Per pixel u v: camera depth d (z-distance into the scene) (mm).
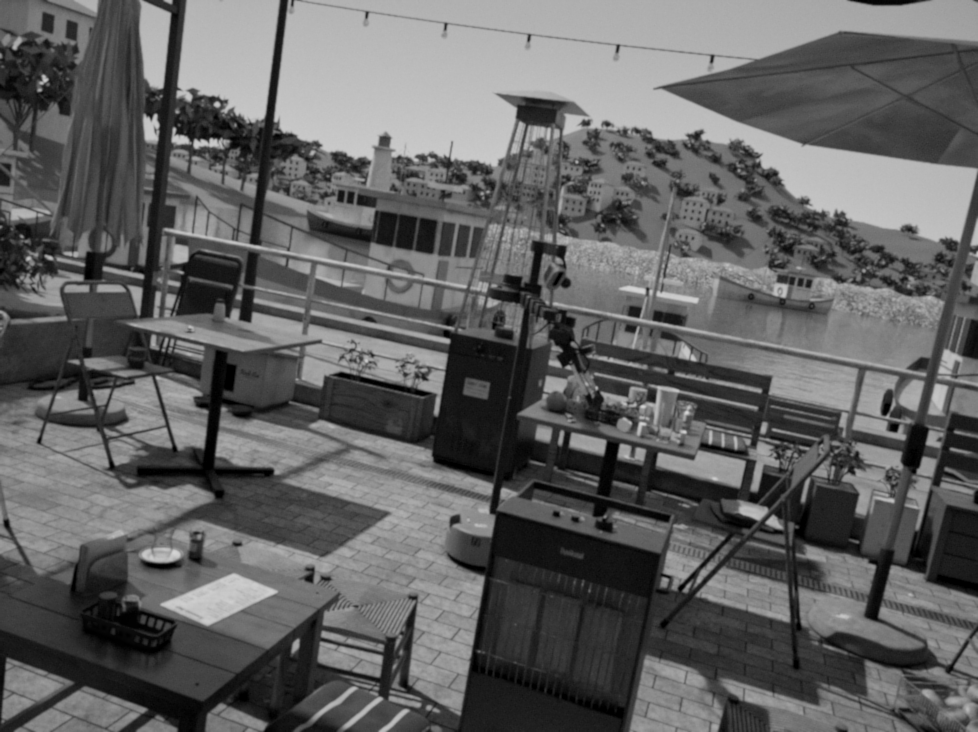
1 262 5735
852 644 3445
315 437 5252
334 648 2817
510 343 4956
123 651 1798
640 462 5408
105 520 3519
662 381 5174
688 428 3622
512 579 2205
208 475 4142
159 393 4509
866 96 3796
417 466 5005
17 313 6016
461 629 3096
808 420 7616
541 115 4860
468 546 3629
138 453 4411
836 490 4765
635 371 5217
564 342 3041
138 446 4521
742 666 3176
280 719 1830
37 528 3338
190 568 2230
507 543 2167
